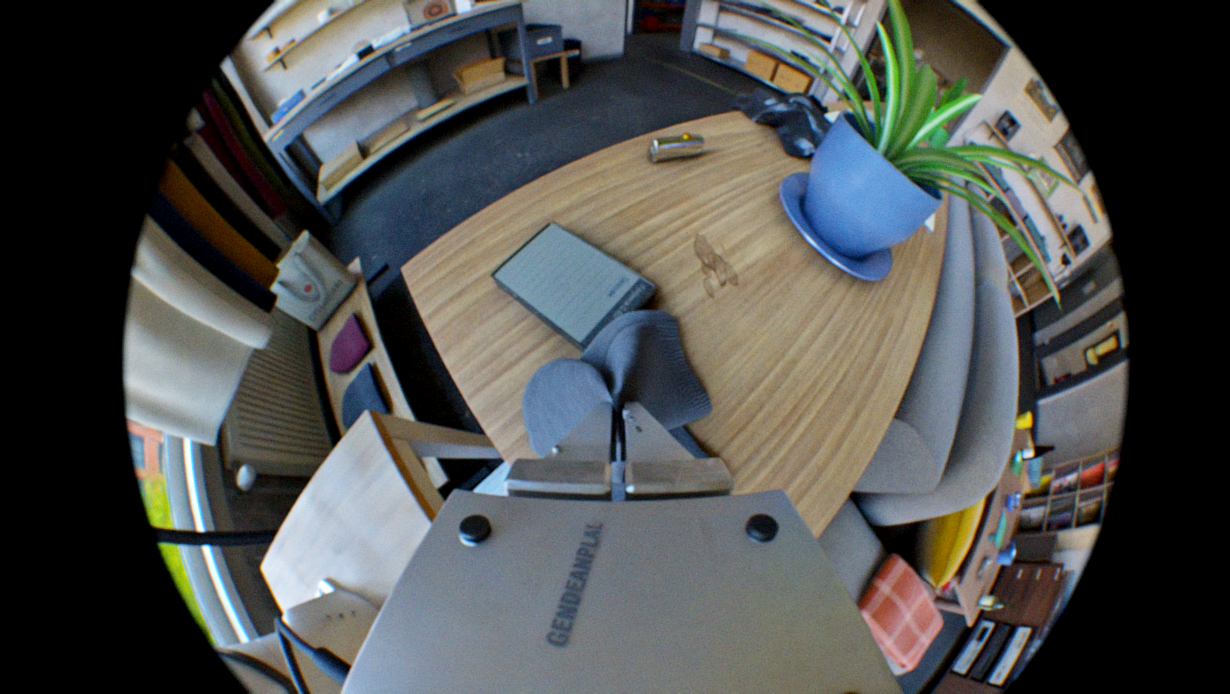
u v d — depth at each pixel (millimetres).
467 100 1349
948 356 242
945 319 267
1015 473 449
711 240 240
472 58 1364
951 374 234
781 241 247
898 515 313
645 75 1920
